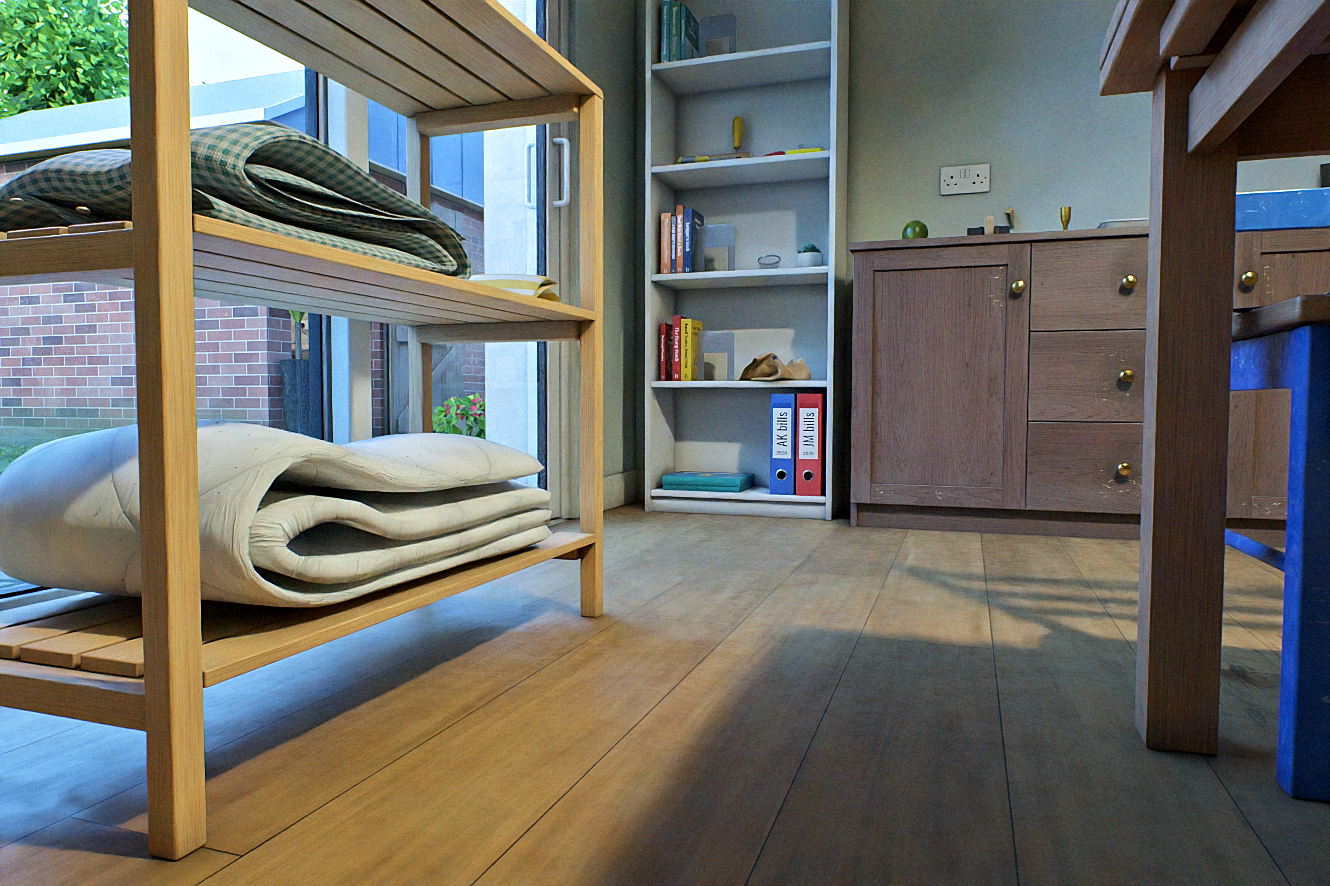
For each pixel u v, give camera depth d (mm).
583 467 1413
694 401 2989
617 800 770
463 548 1072
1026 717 975
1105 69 913
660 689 1067
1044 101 2612
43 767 834
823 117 2803
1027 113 2629
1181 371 861
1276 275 2090
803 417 2619
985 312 2311
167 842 665
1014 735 922
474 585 1061
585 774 823
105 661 721
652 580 1718
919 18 2719
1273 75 643
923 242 2336
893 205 2770
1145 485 914
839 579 1733
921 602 1535
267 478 776
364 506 885
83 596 946
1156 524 874
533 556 1206
